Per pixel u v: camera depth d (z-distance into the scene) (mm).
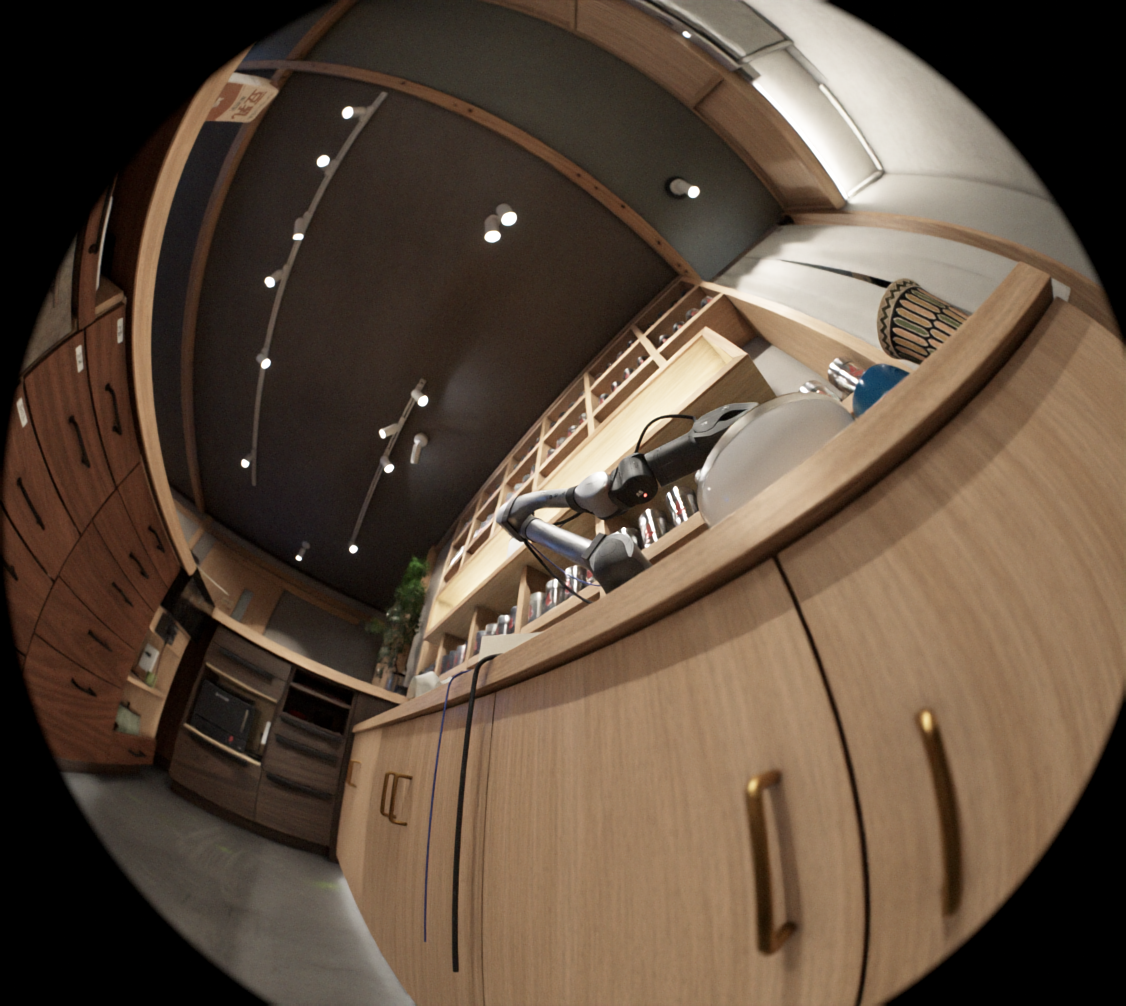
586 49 443
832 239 718
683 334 1017
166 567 534
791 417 241
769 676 159
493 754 319
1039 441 56
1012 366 70
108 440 192
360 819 600
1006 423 78
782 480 197
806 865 77
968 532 93
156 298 748
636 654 248
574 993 71
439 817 329
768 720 145
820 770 107
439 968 131
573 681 288
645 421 981
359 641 3138
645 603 248
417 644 1937
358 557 2849
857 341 421
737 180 933
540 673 340
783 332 714
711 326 989
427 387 1744
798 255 851
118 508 270
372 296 1327
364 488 2255
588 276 1357
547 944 121
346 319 1389
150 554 436
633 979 69
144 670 490
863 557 144
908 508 129
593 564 436
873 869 51
